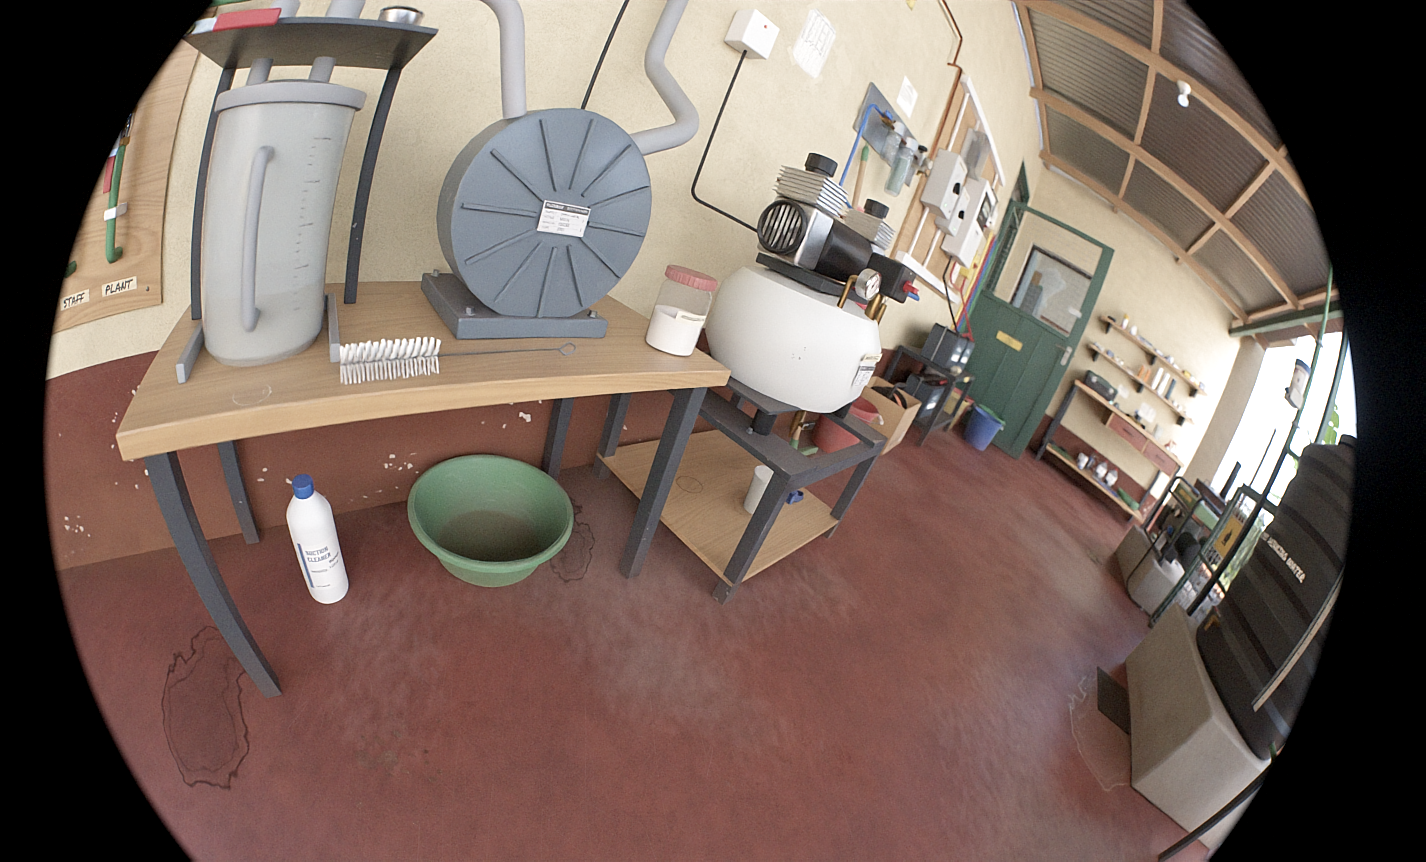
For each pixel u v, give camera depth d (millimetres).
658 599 933
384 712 497
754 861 485
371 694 509
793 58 891
